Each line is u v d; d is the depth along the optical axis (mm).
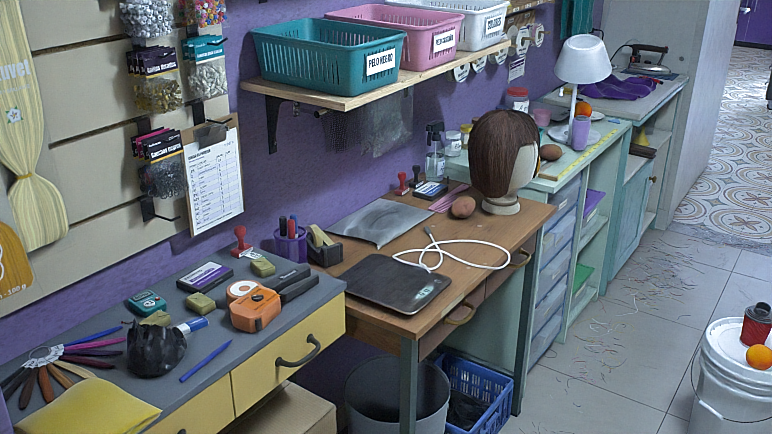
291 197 1819
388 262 1751
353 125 1796
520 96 2647
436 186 2192
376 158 2111
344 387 1942
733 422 2087
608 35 3551
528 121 1946
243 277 1526
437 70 1683
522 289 2344
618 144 2777
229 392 1279
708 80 3809
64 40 1174
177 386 1195
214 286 1483
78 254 1303
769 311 2065
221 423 1282
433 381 2037
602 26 3552
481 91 2593
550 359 2720
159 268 1502
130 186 1364
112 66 1263
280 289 1448
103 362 1242
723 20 3747
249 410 1641
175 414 1174
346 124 1755
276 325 1362
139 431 1092
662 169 3595
